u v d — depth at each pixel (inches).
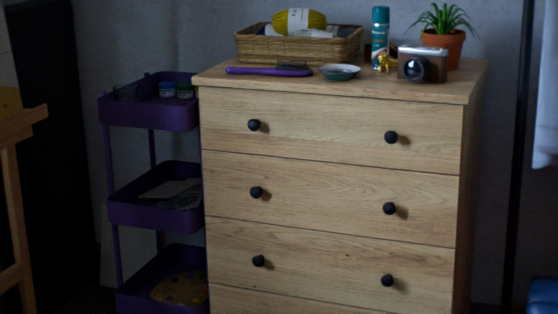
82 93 108.98
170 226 89.71
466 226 83.96
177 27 100.59
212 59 100.14
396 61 81.02
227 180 84.04
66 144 104.97
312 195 80.90
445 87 74.82
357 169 78.23
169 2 99.94
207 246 87.52
